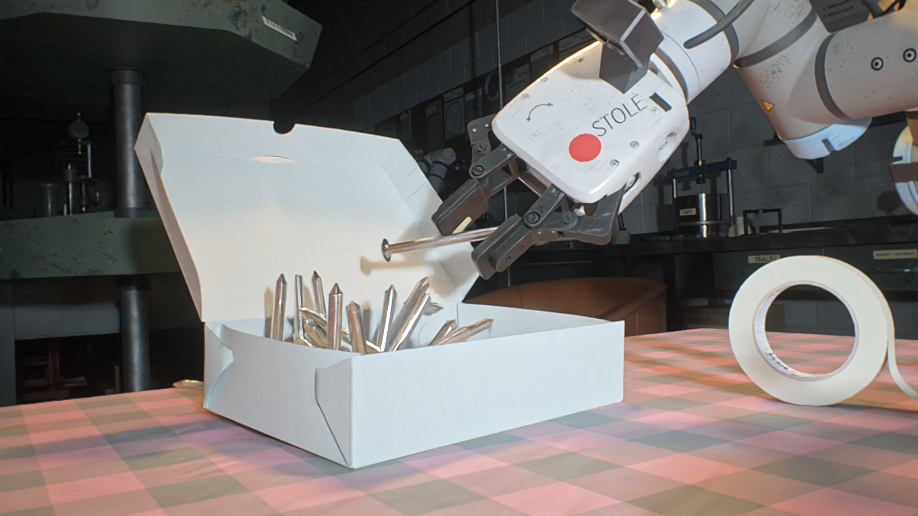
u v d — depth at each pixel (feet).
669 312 12.754
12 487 1.184
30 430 1.643
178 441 1.469
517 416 1.461
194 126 1.883
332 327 1.283
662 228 13.176
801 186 10.807
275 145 2.064
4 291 6.890
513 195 17.172
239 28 4.283
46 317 7.148
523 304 10.187
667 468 1.138
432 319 2.004
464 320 2.041
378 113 23.576
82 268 3.824
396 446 1.263
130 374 4.843
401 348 1.751
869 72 1.597
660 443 1.295
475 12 18.401
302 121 29.548
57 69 4.832
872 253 7.560
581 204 1.706
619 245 10.728
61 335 7.202
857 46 1.620
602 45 1.611
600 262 12.415
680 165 12.775
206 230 1.768
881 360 1.478
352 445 1.204
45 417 1.796
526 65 16.263
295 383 1.324
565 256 12.075
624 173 1.577
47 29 4.067
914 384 1.758
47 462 1.340
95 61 4.691
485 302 9.939
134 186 4.885
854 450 1.197
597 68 1.683
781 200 11.089
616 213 1.601
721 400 1.660
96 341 28.357
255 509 1.021
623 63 1.588
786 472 1.092
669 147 1.677
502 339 1.428
